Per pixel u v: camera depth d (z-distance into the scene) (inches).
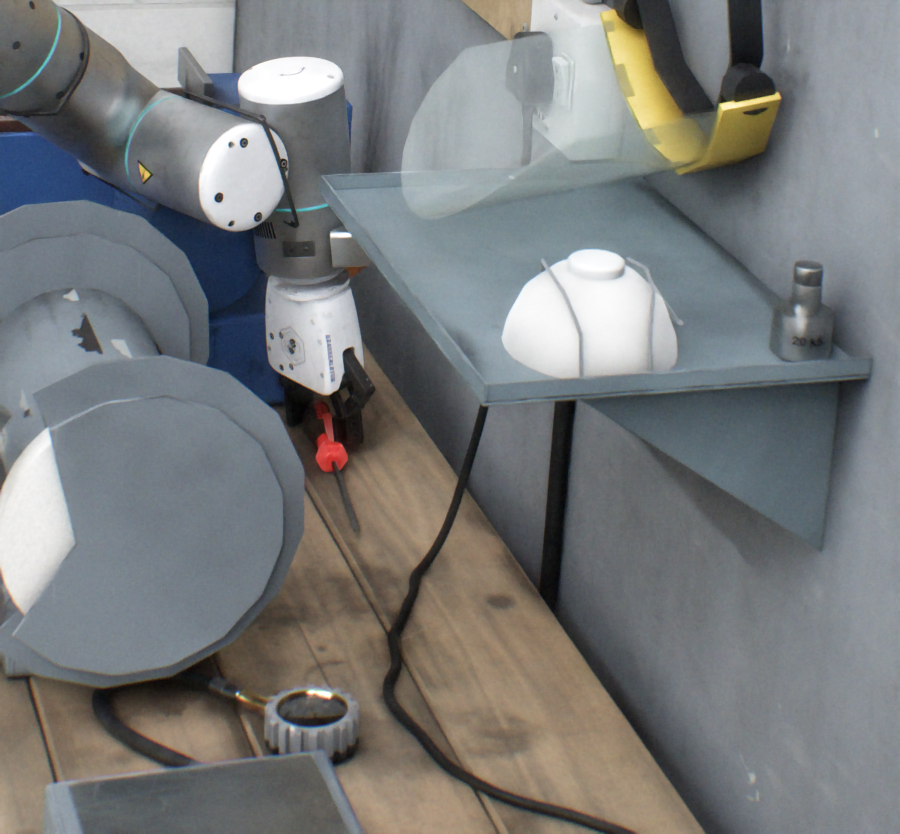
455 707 75.51
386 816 69.74
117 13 127.68
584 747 73.85
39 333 78.11
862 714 63.84
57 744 72.20
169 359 70.22
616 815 70.56
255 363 94.91
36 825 68.32
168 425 69.87
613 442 79.87
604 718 75.49
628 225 72.35
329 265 88.69
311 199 87.54
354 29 108.04
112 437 69.43
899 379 61.30
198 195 84.23
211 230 92.67
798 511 65.08
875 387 62.52
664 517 75.99
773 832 69.25
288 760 66.49
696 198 72.88
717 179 71.40
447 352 61.98
